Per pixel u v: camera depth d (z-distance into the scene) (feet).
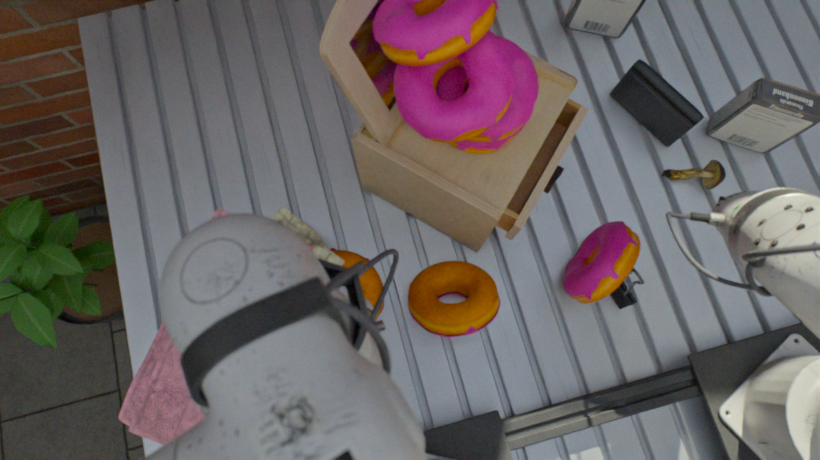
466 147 1.779
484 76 1.495
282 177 2.368
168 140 2.452
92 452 4.740
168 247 2.296
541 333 2.208
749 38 2.541
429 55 1.424
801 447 1.763
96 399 4.843
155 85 2.495
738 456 1.986
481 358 2.185
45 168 4.353
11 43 2.994
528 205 1.856
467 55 1.518
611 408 2.060
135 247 2.297
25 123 3.718
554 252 2.286
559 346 2.195
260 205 2.338
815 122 2.078
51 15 2.877
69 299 3.842
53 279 3.800
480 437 2.003
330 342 0.775
